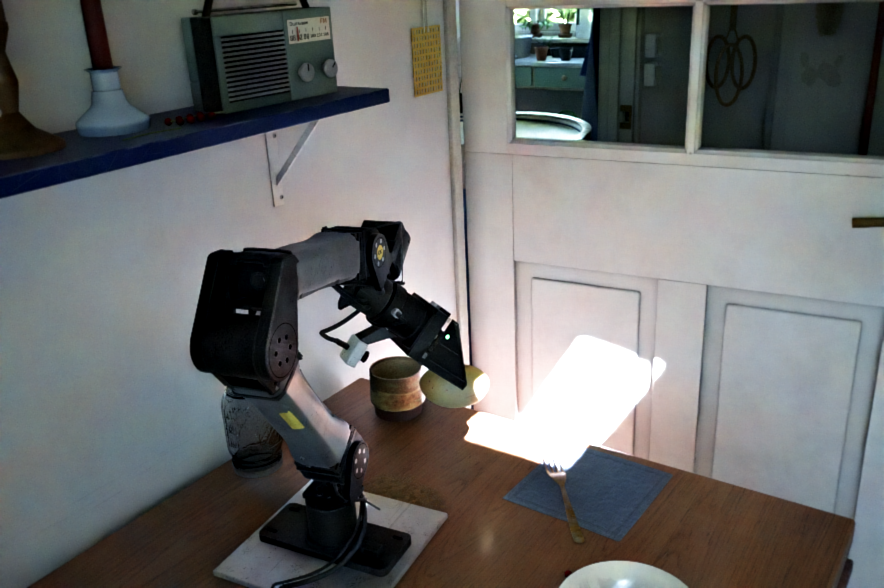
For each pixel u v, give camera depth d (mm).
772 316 1512
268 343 788
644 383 1690
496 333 1804
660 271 1579
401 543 1036
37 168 792
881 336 1441
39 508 1044
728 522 1073
